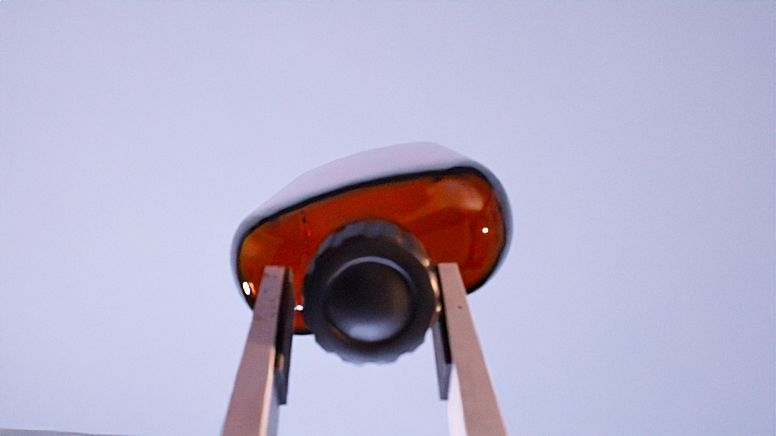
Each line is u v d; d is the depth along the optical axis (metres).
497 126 0.801
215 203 0.823
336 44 0.776
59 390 0.886
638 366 0.881
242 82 0.787
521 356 0.876
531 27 0.773
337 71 0.784
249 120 0.798
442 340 0.145
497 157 0.810
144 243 0.835
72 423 0.898
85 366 0.877
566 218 0.830
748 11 0.769
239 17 0.768
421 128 0.801
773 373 0.885
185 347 0.871
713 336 0.871
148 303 0.855
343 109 0.795
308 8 0.766
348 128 0.801
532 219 0.830
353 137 0.803
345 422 0.899
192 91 0.789
